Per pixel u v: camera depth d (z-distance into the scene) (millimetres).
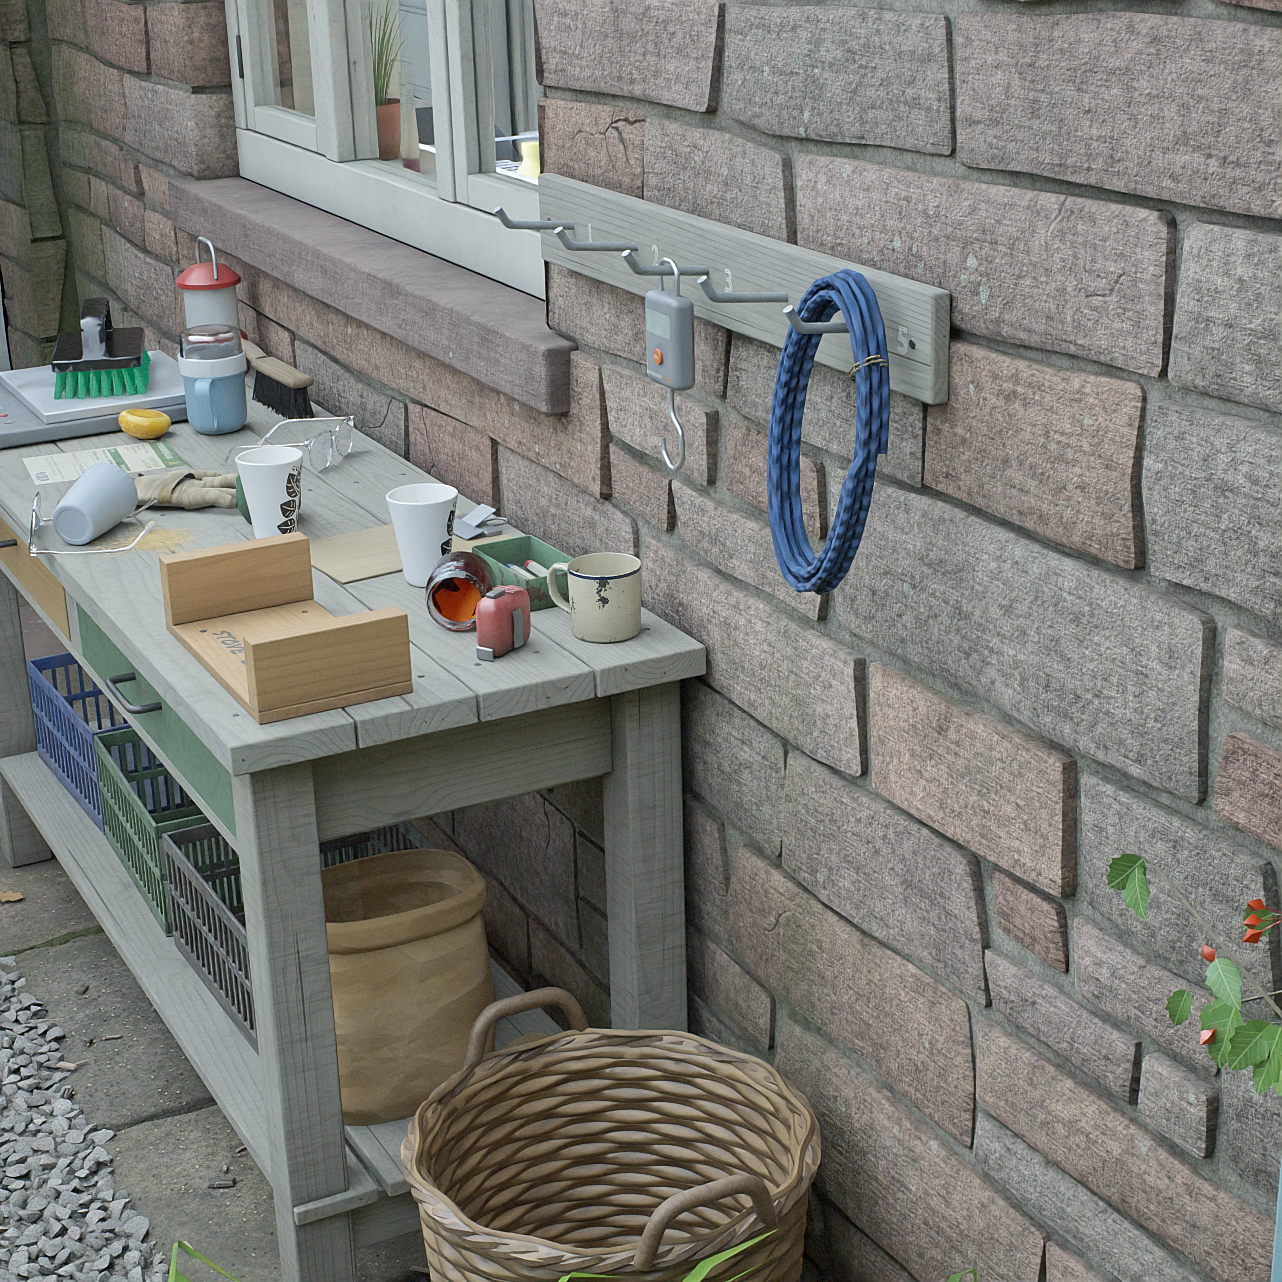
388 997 2619
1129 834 1886
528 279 2944
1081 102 1766
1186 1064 1897
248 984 2810
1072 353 1840
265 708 2321
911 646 2137
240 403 3373
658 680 2482
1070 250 1812
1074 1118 2041
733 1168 2528
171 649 2540
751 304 2236
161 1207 2888
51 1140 3037
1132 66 1707
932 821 2156
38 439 3357
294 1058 2470
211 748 2342
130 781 3425
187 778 2597
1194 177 1662
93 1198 2916
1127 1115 1984
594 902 2971
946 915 2168
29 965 3506
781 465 2116
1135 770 1857
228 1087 2768
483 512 2904
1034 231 1849
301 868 2403
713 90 2280
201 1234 2831
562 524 2816
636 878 2607
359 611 2638
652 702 2543
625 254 2254
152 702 2681
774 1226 2219
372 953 2600
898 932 2265
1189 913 1836
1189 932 1840
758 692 2430
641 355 2542
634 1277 2183
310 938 2434
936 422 2022
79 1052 3260
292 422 3439
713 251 2284
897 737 2199
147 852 3162
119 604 2688
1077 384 1836
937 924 2189
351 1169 2595
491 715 2400
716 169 2291
